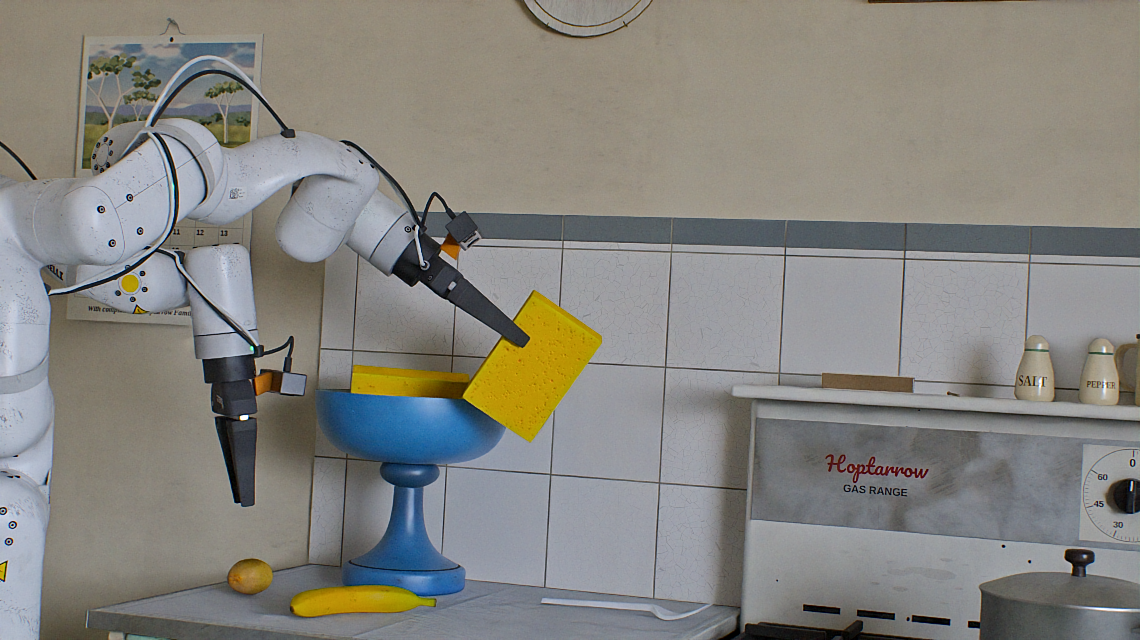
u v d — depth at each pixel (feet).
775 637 6.617
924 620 6.524
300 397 7.755
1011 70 6.758
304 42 7.816
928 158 6.853
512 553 7.356
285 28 7.852
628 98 7.285
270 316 7.822
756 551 6.754
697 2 7.199
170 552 7.950
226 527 7.857
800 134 7.031
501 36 7.492
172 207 5.348
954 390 6.759
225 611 6.203
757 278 7.042
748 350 7.043
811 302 6.963
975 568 6.471
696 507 7.092
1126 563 6.291
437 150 7.574
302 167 5.964
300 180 6.334
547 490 7.313
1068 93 6.682
